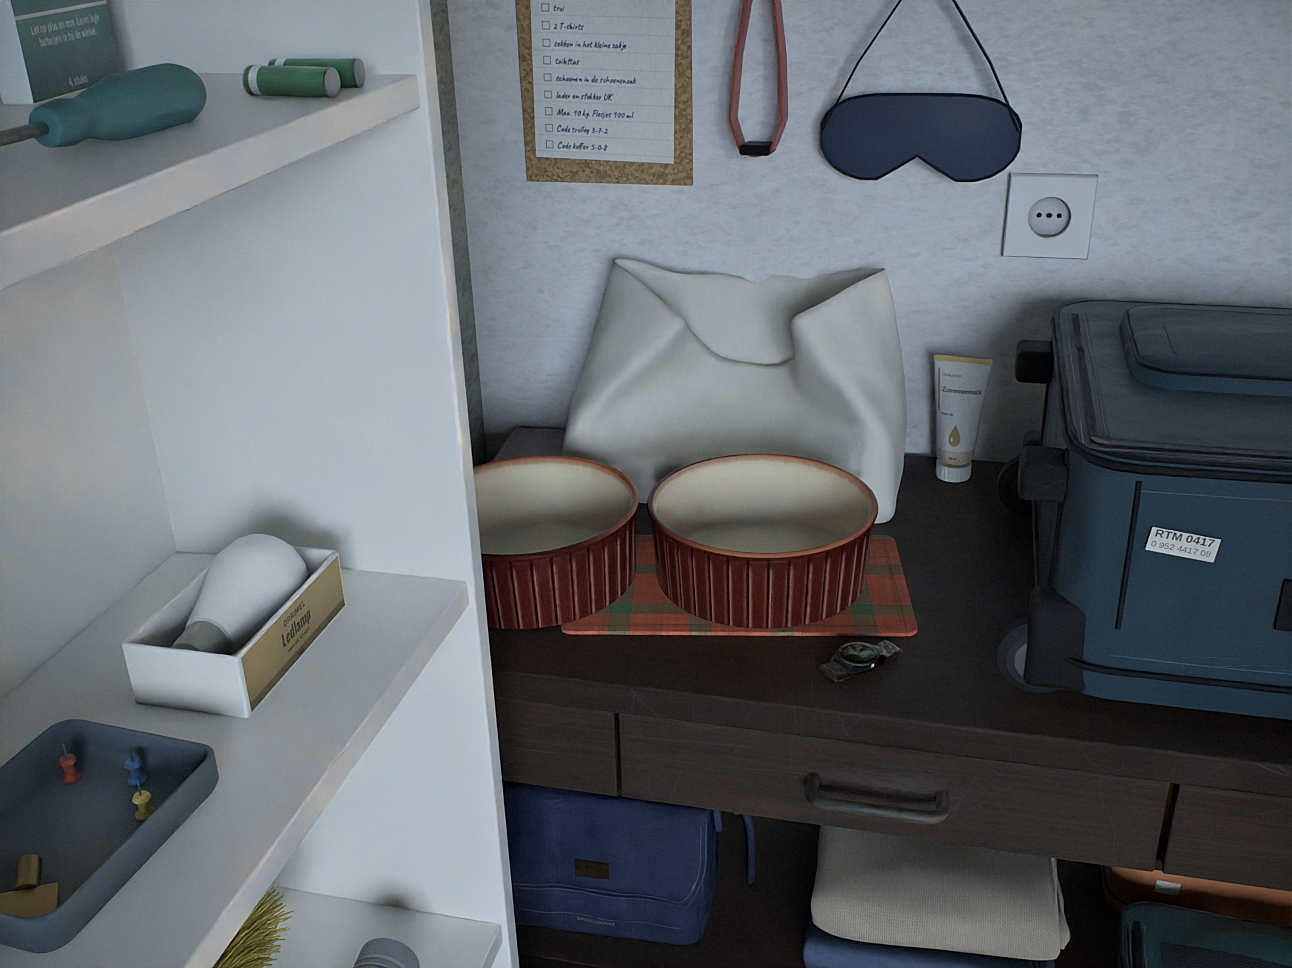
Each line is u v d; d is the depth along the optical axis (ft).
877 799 3.341
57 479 2.534
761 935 4.164
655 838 3.958
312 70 2.088
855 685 3.300
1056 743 3.084
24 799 2.147
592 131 4.361
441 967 3.093
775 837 4.579
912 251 4.301
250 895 1.982
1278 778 2.979
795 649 3.459
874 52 4.060
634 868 4.014
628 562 3.676
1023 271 4.239
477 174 4.560
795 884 4.367
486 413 4.971
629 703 3.347
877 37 4.039
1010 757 3.133
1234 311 3.511
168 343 2.709
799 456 4.180
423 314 2.531
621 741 3.466
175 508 2.897
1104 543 2.971
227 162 1.755
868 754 3.287
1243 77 3.837
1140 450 2.869
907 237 4.285
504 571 3.460
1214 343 3.297
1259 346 3.267
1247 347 3.264
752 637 3.518
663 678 3.354
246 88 2.135
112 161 1.681
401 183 2.423
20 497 2.437
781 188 4.317
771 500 3.998
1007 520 4.091
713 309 4.495
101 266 2.610
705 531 3.993
